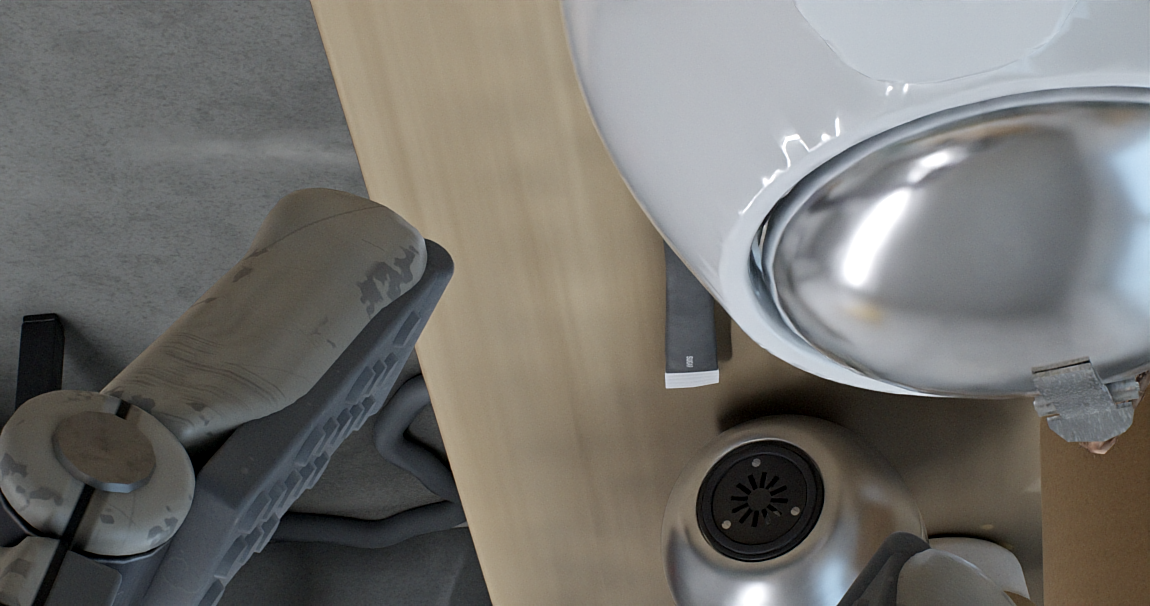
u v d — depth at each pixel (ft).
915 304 0.896
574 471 1.927
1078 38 0.820
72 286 7.498
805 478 1.746
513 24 1.396
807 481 1.744
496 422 1.844
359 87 1.445
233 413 0.494
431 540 9.230
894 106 0.838
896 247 0.875
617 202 1.573
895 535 0.571
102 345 7.838
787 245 0.903
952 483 1.979
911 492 1.992
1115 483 1.639
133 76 6.532
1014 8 0.800
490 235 1.602
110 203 7.088
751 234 0.907
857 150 0.865
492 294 1.671
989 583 0.570
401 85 1.445
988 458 1.942
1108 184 0.848
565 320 1.708
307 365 0.517
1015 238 0.863
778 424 1.784
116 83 6.557
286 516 8.976
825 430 1.779
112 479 0.460
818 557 1.719
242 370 0.505
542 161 1.526
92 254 7.336
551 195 1.562
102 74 6.517
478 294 1.670
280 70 6.540
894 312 0.904
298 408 0.508
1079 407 1.008
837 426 1.798
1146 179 0.850
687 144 0.897
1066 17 0.809
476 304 1.682
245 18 6.328
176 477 0.471
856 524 1.730
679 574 1.771
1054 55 0.821
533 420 1.844
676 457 1.913
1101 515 1.634
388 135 1.491
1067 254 0.868
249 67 6.521
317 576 9.194
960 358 0.927
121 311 7.649
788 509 1.740
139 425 0.477
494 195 1.558
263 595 9.173
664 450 1.901
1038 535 2.081
